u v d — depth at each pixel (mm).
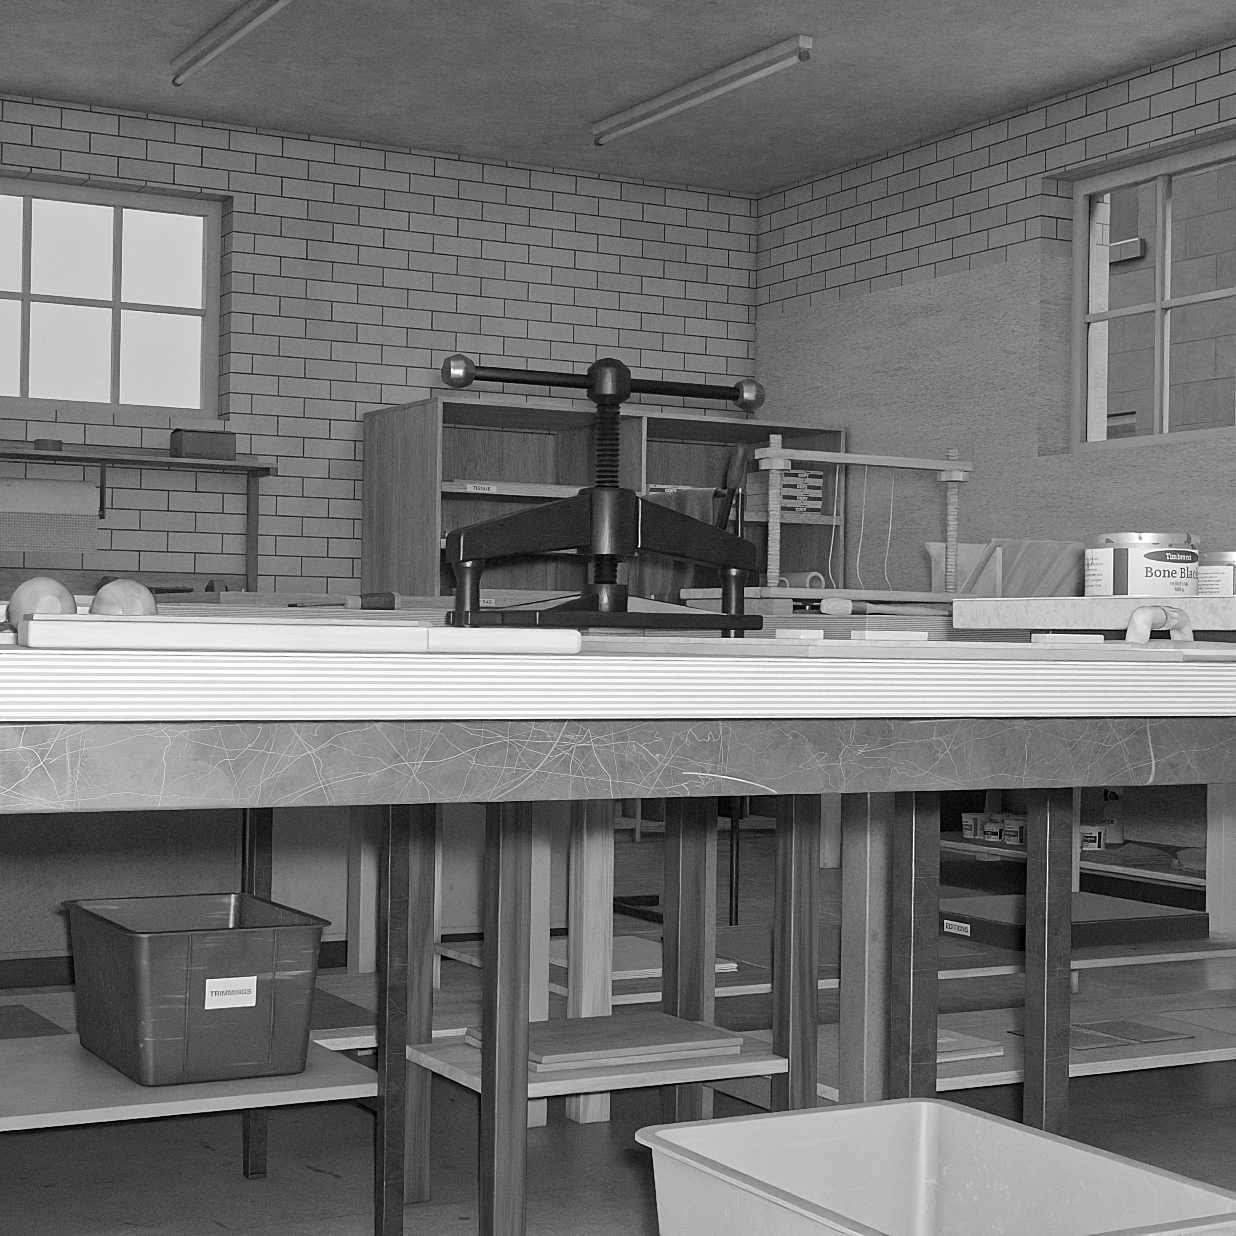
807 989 3174
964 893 7360
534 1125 3738
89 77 8272
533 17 7378
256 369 9051
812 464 9715
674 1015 3458
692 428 9506
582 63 7959
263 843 3365
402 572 8866
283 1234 3050
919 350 9089
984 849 7371
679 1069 3075
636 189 9935
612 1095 4014
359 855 4360
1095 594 1930
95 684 837
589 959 3779
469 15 7367
